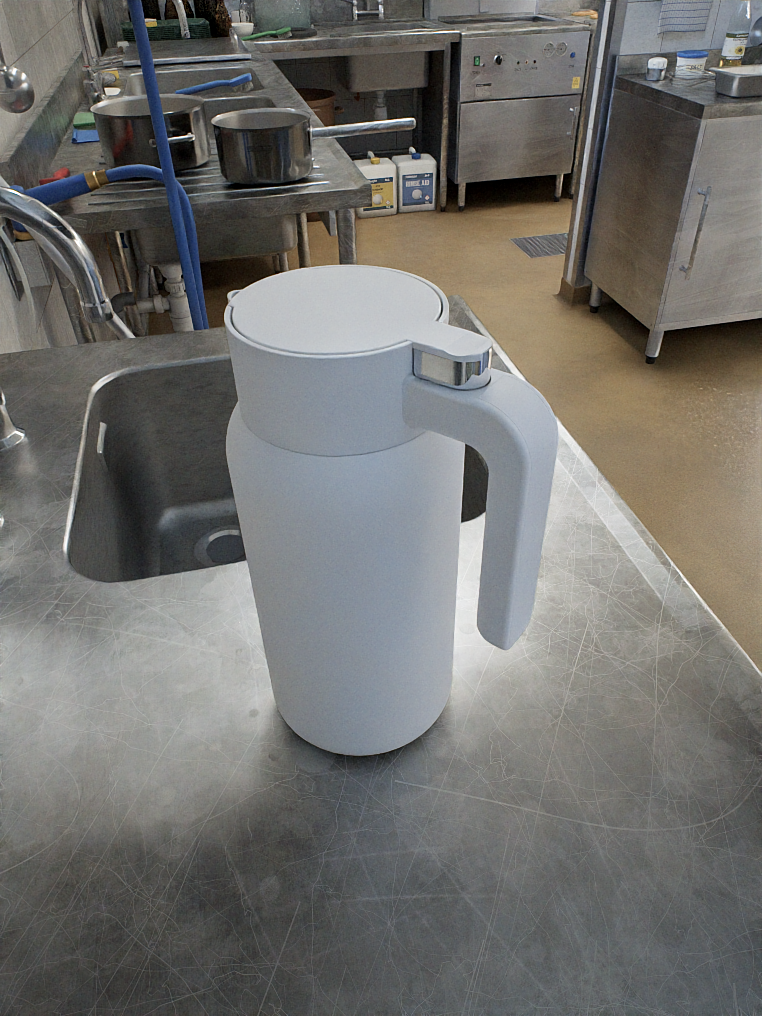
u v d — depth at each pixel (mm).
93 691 524
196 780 468
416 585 384
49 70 2079
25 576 619
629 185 2611
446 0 4108
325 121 3848
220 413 973
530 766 470
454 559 410
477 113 3879
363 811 449
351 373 304
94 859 430
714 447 2313
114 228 1434
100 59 2271
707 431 2385
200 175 1583
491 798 454
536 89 3873
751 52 2636
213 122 1508
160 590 602
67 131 1967
